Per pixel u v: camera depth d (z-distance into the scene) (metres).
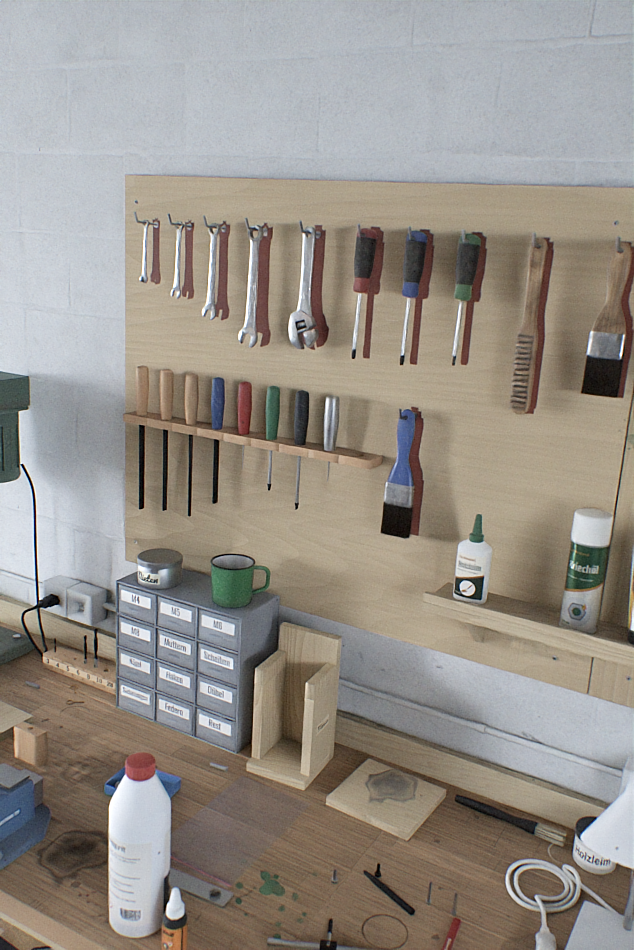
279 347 1.641
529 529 1.472
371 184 1.487
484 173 1.417
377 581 1.638
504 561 1.505
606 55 1.297
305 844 1.459
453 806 1.579
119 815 1.206
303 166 1.571
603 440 1.383
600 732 1.510
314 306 1.587
